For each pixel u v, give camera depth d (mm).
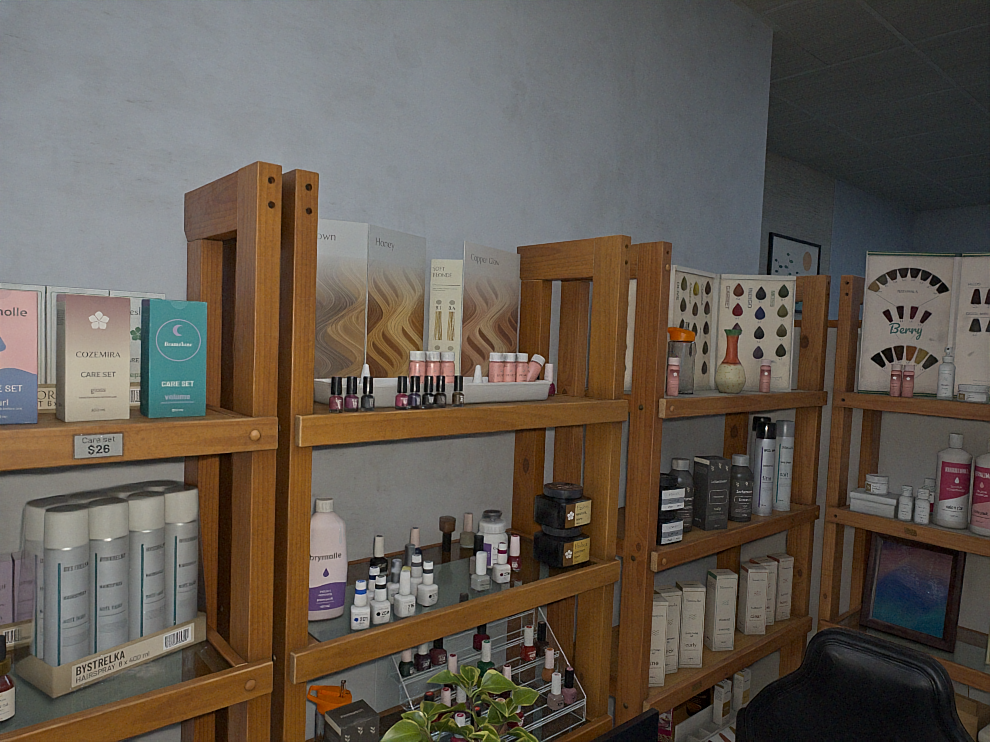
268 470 975
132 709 860
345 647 1056
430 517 1605
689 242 2218
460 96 1579
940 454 1912
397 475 1537
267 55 1281
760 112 2451
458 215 1599
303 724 1038
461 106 1583
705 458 1784
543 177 1770
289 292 991
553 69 1767
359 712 1164
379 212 1460
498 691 1058
